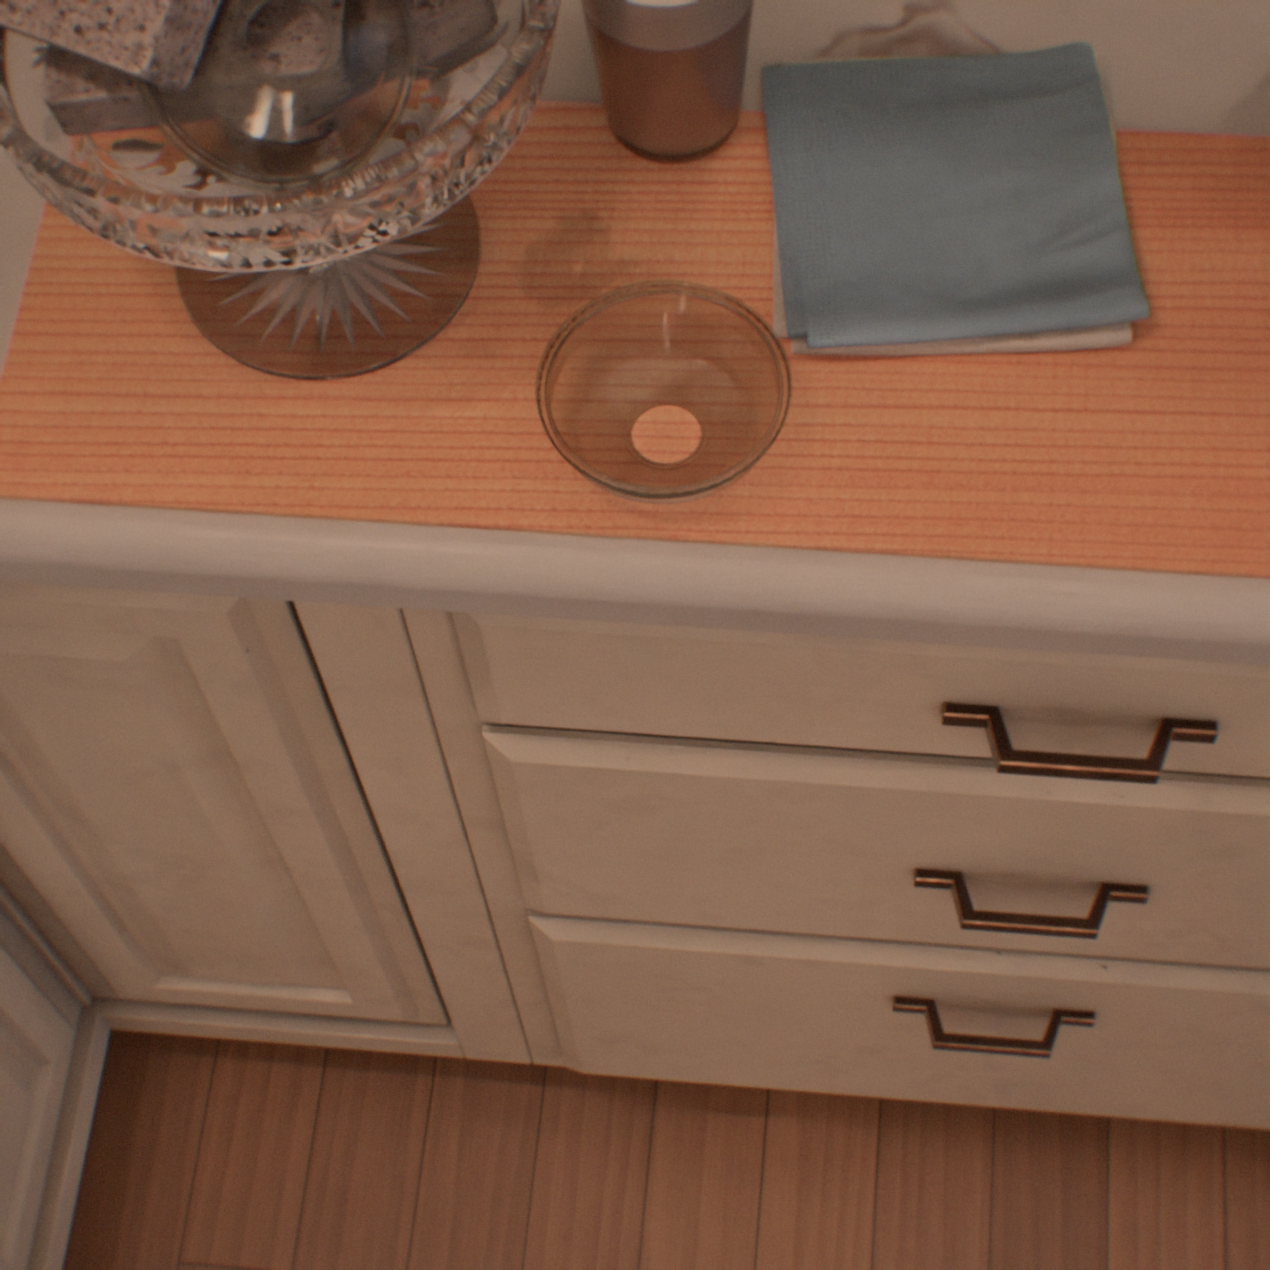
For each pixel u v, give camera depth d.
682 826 1.230
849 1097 1.787
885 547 0.955
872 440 0.977
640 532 0.963
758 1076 1.630
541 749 1.167
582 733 1.164
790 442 0.979
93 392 1.004
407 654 1.106
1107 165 1.013
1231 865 1.206
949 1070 1.574
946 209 1.017
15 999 1.530
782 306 1.003
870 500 0.965
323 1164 1.781
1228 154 1.034
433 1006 1.640
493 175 1.046
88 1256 1.757
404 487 0.977
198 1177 1.780
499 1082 1.803
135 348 1.013
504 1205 1.761
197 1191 1.776
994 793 1.154
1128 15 1.075
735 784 1.173
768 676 1.059
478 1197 1.765
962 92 1.049
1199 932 1.297
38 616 1.117
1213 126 1.045
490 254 1.027
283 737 1.221
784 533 0.960
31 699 1.209
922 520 0.960
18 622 1.125
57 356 1.013
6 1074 1.525
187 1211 1.769
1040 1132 1.769
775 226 1.023
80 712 1.218
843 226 1.015
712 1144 1.775
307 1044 1.717
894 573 0.954
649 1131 1.781
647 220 1.031
